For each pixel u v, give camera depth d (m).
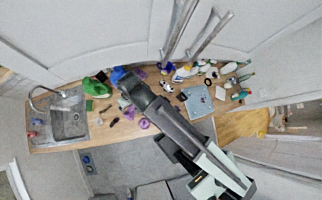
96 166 1.329
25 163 0.319
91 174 1.273
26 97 0.427
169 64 0.770
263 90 0.756
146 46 0.188
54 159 0.736
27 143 0.415
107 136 0.671
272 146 1.049
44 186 0.422
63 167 0.840
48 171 0.570
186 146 0.265
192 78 0.895
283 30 0.114
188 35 0.174
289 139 1.463
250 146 1.424
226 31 0.170
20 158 0.282
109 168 1.380
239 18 0.124
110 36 0.137
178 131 0.266
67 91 0.624
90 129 0.645
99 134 0.658
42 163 0.531
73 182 0.897
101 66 0.205
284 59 0.449
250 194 0.345
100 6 0.076
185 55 0.257
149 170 1.529
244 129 2.143
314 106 1.197
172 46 0.149
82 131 0.763
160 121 0.259
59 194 0.559
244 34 0.174
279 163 0.658
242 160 1.193
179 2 0.082
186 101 0.819
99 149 1.393
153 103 0.261
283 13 0.069
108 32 0.126
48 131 0.532
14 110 0.314
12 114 0.288
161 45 0.195
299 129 1.495
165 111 0.228
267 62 0.631
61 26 0.071
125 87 0.254
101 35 0.126
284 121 2.272
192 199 0.929
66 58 0.133
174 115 0.270
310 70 0.244
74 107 0.769
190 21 0.135
